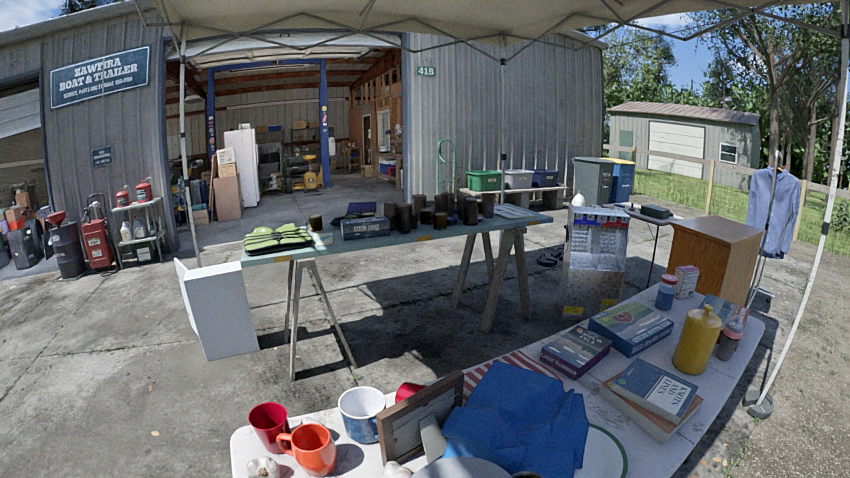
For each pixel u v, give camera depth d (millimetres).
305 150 12926
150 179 3770
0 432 823
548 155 6562
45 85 2511
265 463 527
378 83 10031
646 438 585
